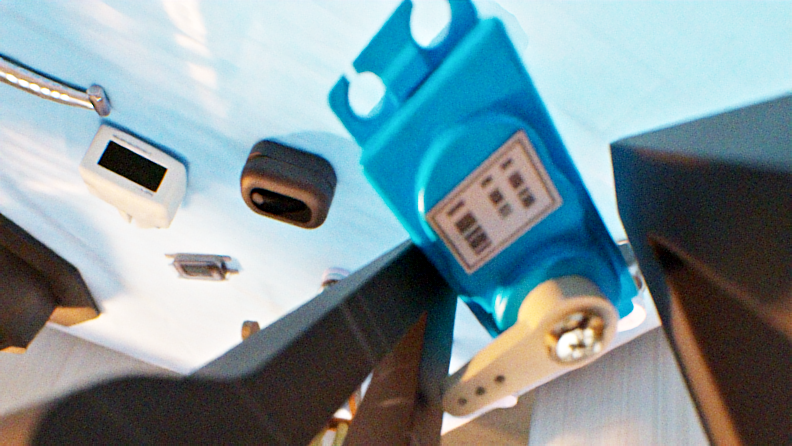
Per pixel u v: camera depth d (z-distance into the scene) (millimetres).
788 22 176
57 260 451
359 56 52
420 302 66
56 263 451
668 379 379
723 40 185
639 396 402
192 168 312
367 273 59
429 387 66
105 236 407
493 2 193
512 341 57
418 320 68
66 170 343
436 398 68
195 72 249
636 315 271
